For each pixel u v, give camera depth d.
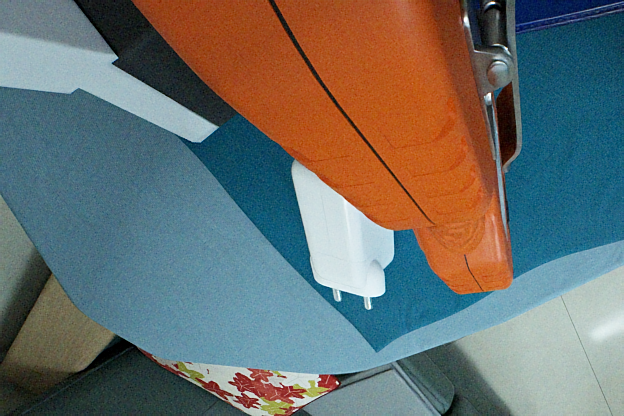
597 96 0.145
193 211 0.192
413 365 0.817
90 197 0.189
